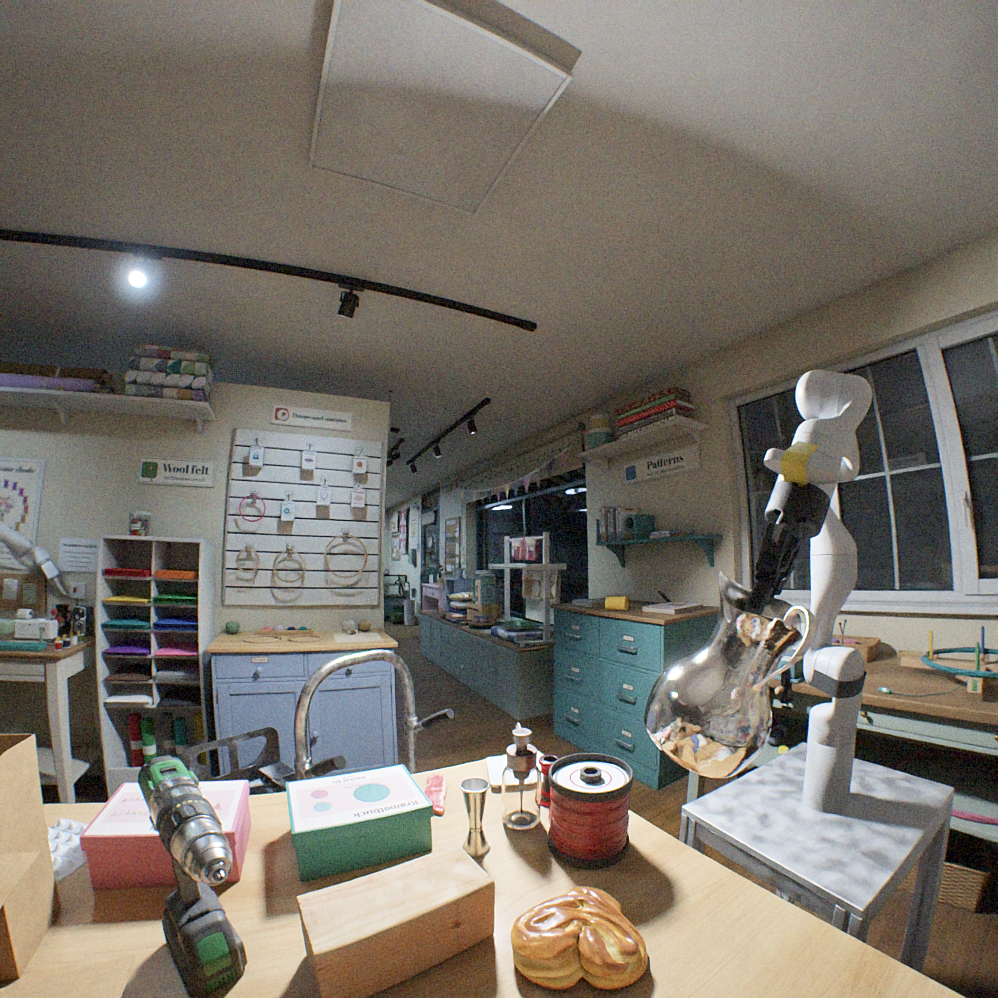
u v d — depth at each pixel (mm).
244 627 2006
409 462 5251
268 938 323
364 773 619
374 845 486
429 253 1540
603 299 1868
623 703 2096
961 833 974
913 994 203
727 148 970
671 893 410
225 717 1561
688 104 848
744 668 362
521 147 1007
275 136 919
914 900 508
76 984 129
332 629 2239
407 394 3065
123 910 305
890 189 967
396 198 1232
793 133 870
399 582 7319
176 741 1586
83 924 270
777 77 719
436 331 2176
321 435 2340
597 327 2132
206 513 1981
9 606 1395
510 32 692
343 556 2309
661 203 1237
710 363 2361
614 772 567
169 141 847
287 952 309
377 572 2393
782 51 652
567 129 971
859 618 1526
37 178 815
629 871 464
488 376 2784
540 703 2992
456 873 384
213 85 723
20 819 261
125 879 339
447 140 979
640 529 2663
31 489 1512
